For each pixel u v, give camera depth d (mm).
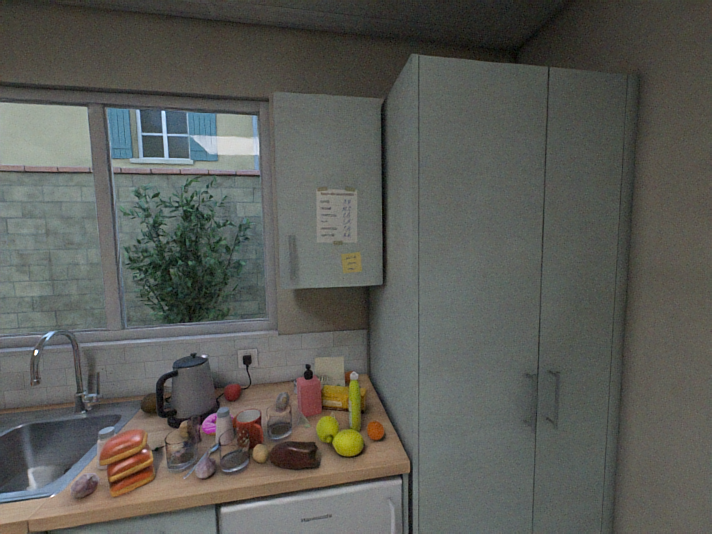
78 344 1178
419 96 840
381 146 1160
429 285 892
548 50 1307
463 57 1462
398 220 988
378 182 1107
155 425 1106
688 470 874
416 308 890
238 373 1390
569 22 1203
